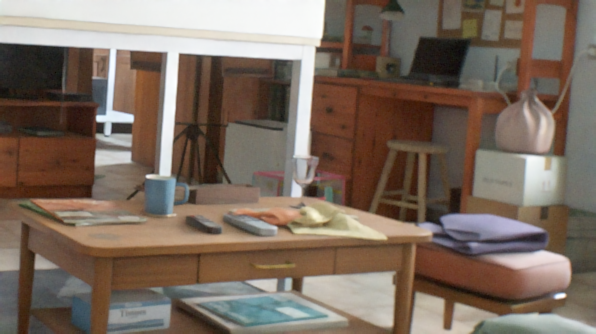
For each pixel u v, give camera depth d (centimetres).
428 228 300.7
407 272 253.9
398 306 255.1
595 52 430.5
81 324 241.2
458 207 455.6
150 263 220.3
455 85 445.9
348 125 497.9
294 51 314.8
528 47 429.8
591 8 438.0
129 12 285.3
